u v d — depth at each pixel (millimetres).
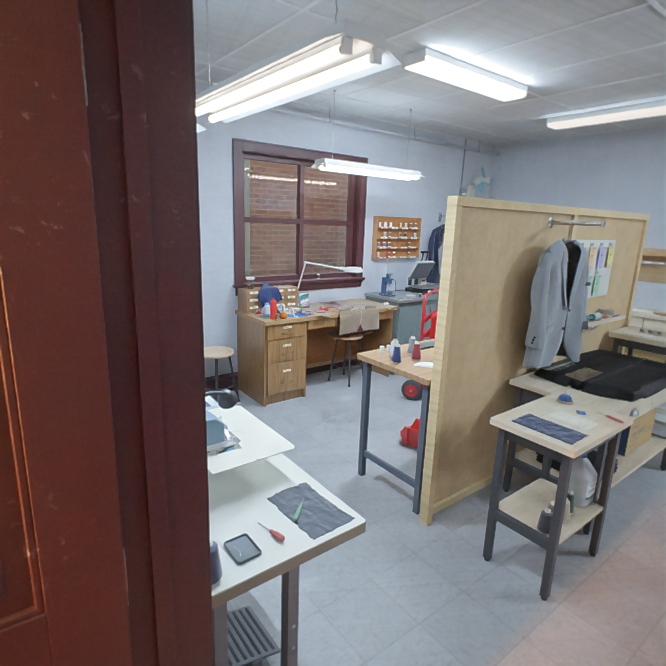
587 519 2211
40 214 590
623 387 2700
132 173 674
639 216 3500
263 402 4148
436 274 5867
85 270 634
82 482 690
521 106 4214
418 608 2030
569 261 2755
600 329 3539
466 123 4991
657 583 2224
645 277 5000
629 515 2749
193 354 802
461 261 2323
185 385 805
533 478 3119
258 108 1978
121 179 677
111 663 780
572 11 2348
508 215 2490
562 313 2758
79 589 722
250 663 1670
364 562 2293
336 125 4654
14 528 661
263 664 1749
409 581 2181
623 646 1889
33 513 660
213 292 4215
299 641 1850
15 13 536
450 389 2493
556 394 2504
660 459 3443
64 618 717
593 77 3347
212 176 3990
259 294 4251
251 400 4285
